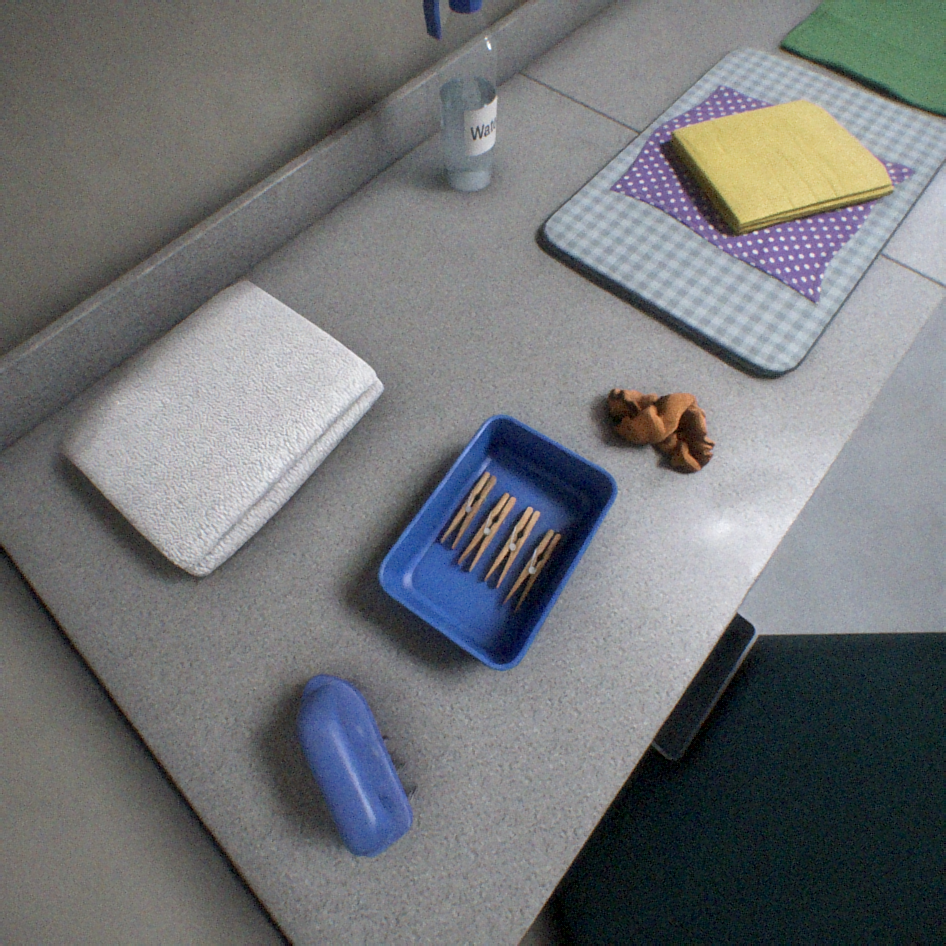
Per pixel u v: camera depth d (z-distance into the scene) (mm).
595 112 562
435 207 506
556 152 536
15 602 357
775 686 643
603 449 395
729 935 434
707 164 476
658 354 429
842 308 445
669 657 333
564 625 342
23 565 367
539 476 382
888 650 515
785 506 373
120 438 351
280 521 377
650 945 506
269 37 383
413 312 453
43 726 287
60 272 376
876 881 360
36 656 329
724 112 536
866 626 1176
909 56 581
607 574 355
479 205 506
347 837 242
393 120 495
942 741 393
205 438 346
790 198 458
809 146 487
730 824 532
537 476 382
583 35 621
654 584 352
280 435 344
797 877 418
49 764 270
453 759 312
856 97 543
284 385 362
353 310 456
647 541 364
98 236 381
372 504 380
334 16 411
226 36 361
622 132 546
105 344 414
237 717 324
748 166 476
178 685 332
